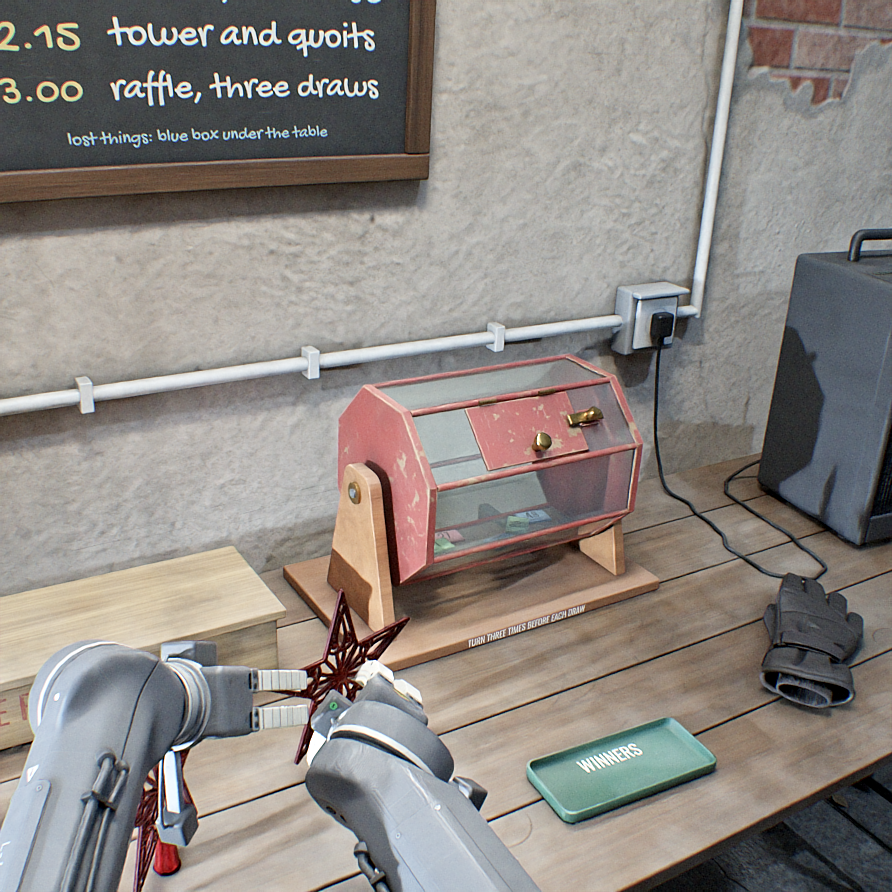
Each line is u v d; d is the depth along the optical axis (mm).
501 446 1255
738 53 1657
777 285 1917
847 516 1610
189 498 1443
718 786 1105
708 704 1237
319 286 1425
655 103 1607
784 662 1243
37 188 1164
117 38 1155
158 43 1181
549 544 1425
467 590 1416
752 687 1272
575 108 1533
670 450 1931
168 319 1329
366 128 1358
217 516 1478
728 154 1729
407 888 625
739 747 1166
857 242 1589
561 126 1532
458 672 1274
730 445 2019
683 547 1597
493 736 1166
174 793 783
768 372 1997
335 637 1068
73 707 660
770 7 1656
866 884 1943
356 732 710
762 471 1776
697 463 1987
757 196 1802
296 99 1293
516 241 1569
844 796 2170
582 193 1599
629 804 1074
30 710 696
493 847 630
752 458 1930
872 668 1320
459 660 1297
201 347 1368
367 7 1295
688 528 1656
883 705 1248
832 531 1672
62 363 1278
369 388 1281
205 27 1201
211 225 1311
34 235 1202
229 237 1330
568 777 1103
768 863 1987
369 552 1281
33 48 1113
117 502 1388
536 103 1494
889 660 1338
